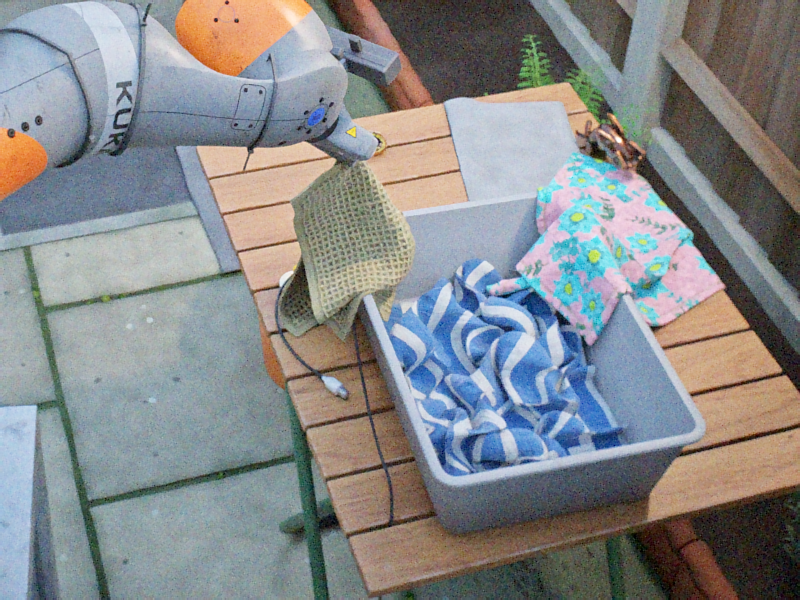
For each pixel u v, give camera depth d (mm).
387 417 1687
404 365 1717
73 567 2344
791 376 2570
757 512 2349
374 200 1659
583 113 2154
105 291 2834
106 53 1228
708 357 1767
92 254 2915
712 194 2858
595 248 1714
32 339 2732
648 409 1613
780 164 2595
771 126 2629
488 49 3350
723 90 2753
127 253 2918
